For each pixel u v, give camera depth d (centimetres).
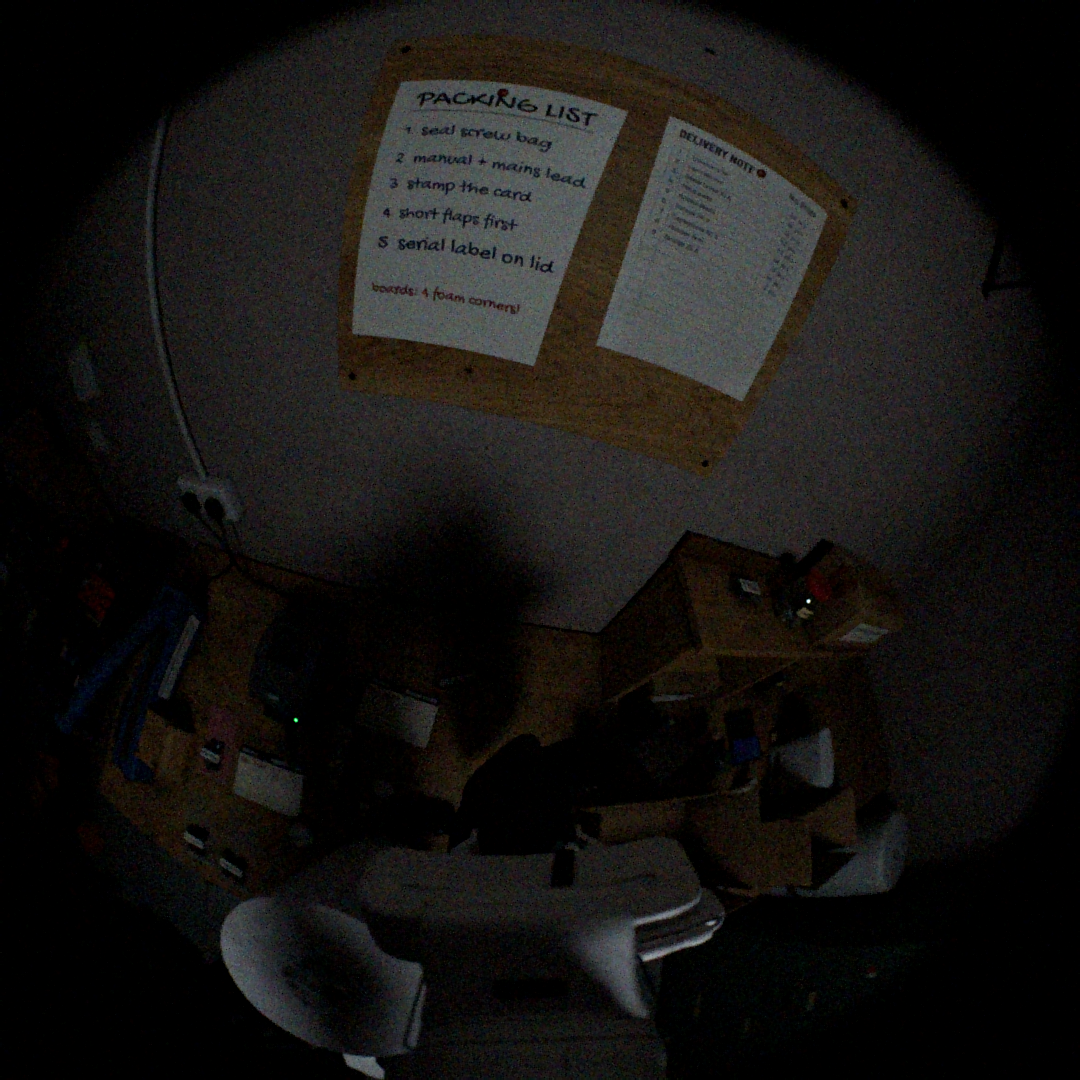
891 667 69.0
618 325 28.0
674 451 39.4
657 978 49.9
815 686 69.6
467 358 31.8
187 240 12.1
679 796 53.4
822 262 16.4
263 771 38.2
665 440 38.3
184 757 29.8
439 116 10.3
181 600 42.1
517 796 23.1
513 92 8.5
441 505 50.5
